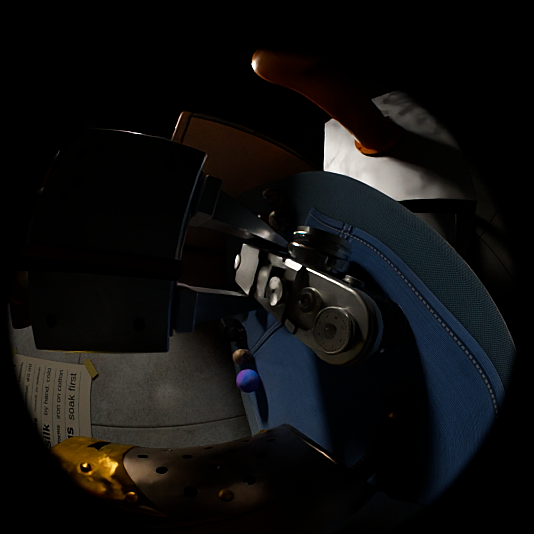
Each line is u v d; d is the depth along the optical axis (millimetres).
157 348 72
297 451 85
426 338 66
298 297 75
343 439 107
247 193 329
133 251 55
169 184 54
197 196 77
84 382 178
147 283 63
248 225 105
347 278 81
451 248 53
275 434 119
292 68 63
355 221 113
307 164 402
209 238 550
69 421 114
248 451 90
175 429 229
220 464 72
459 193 91
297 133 1334
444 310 57
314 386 146
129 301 59
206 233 530
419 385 65
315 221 150
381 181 215
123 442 162
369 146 198
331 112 147
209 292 102
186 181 59
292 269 81
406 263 80
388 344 62
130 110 966
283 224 180
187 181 59
